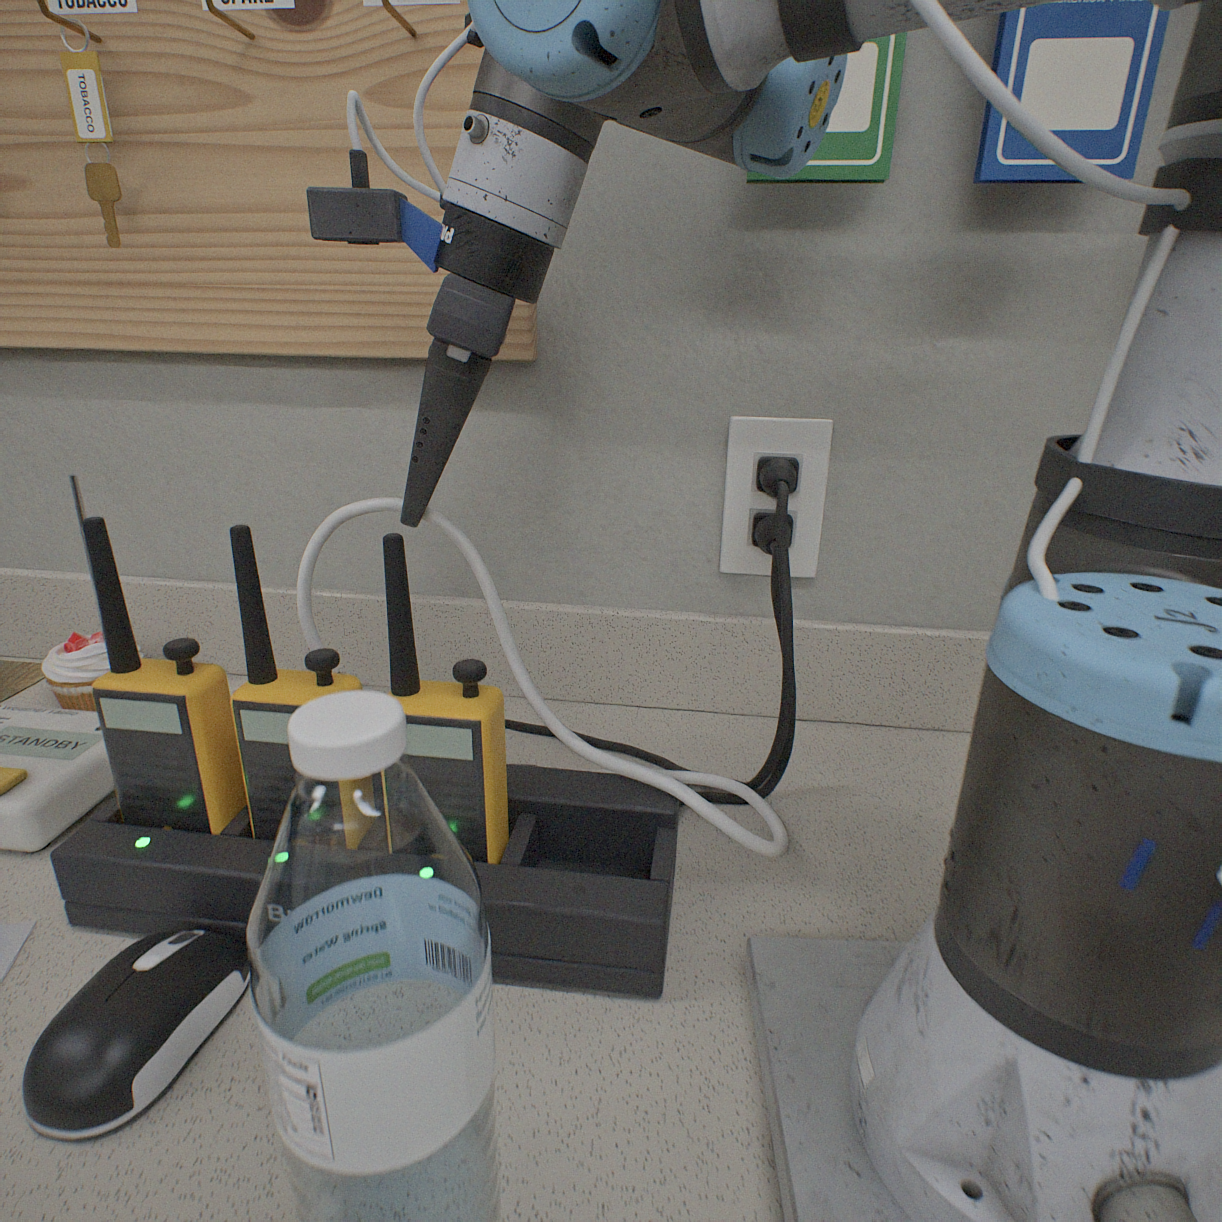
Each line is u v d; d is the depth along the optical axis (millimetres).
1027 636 226
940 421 549
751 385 557
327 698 216
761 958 379
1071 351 523
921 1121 268
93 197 531
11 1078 336
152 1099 322
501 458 600
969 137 489
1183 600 242
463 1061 227
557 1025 365
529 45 244
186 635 677
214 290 564
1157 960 219
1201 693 194
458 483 612
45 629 695
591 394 574
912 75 482
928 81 482
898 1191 277
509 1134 317
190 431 626
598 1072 343
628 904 366
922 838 494
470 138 382
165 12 506
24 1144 311
